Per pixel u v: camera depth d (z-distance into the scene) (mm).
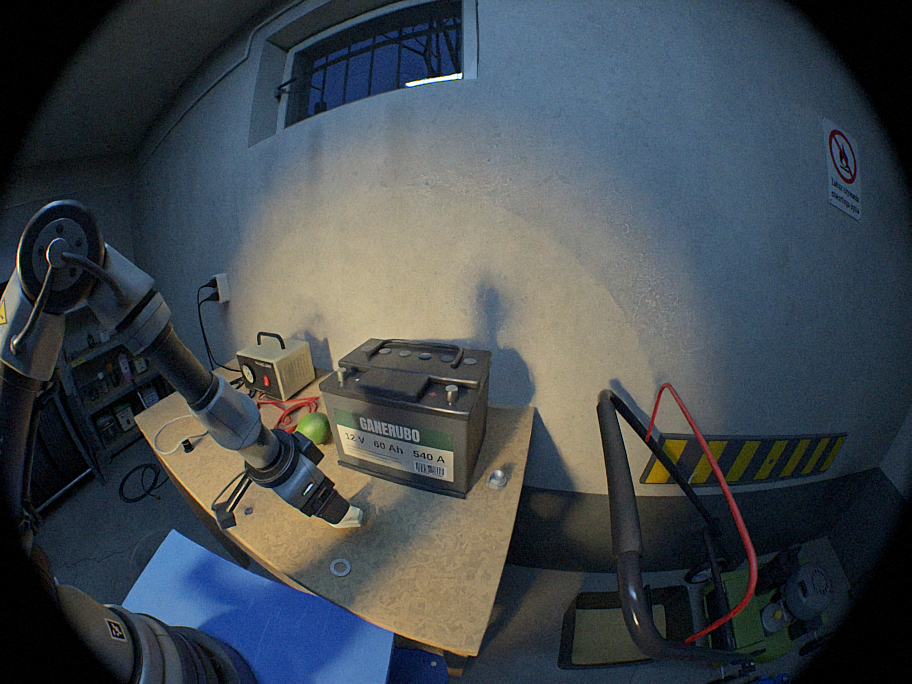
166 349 137
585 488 736
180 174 829
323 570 286
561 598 796
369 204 637
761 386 473
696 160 384
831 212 240
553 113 450
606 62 361
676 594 582
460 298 655
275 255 778
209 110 662
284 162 658
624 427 639
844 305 286
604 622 629
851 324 281
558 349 627
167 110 734
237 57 542
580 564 877
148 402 1446
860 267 221
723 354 497
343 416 441
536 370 660
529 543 895
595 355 605
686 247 461
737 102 275
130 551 533
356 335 779
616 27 307
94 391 941
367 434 440
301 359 712
